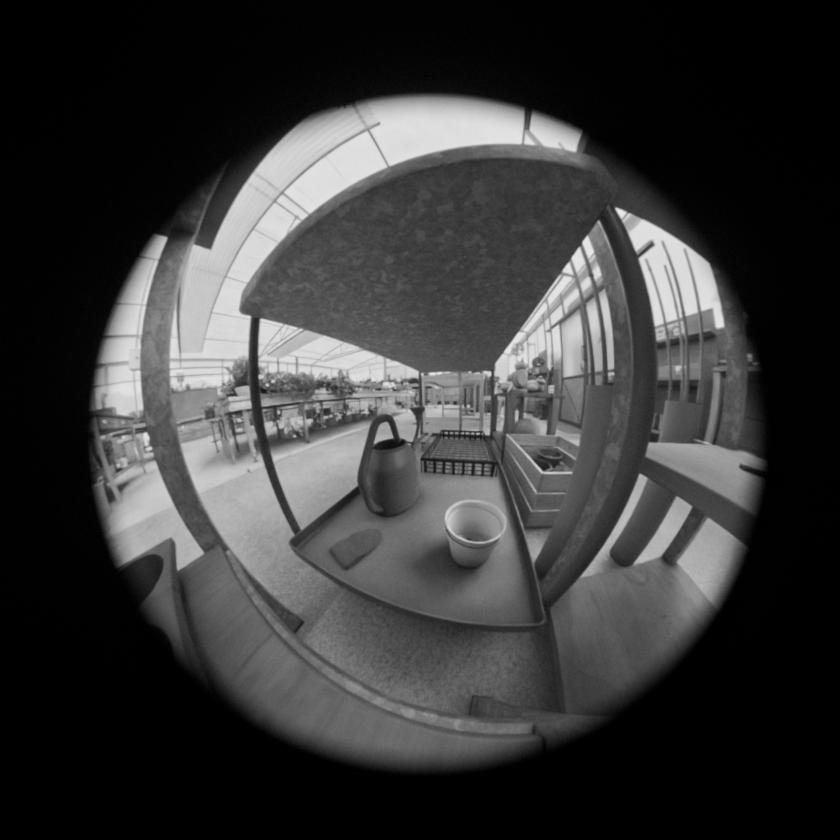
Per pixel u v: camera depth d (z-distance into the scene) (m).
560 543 0.246
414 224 0.078
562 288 1.917
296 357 5.667
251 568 0.233
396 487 0.377
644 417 0.058
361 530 0.325
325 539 0.287
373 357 9.809
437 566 0.245
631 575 0.120
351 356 8.512
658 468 0.059
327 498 0.677
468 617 0.146
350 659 0.118
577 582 0.176
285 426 1.344
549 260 0.097
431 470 0.663
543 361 3.151
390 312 0.260
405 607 0.150
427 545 0.297
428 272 0.154
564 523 0.246
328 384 1.903
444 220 0.074
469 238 0.094
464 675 0.101
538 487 0.425
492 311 0.252
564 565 0.166
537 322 3.547
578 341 1.851
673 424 0.123
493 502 0.428
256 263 1.197
